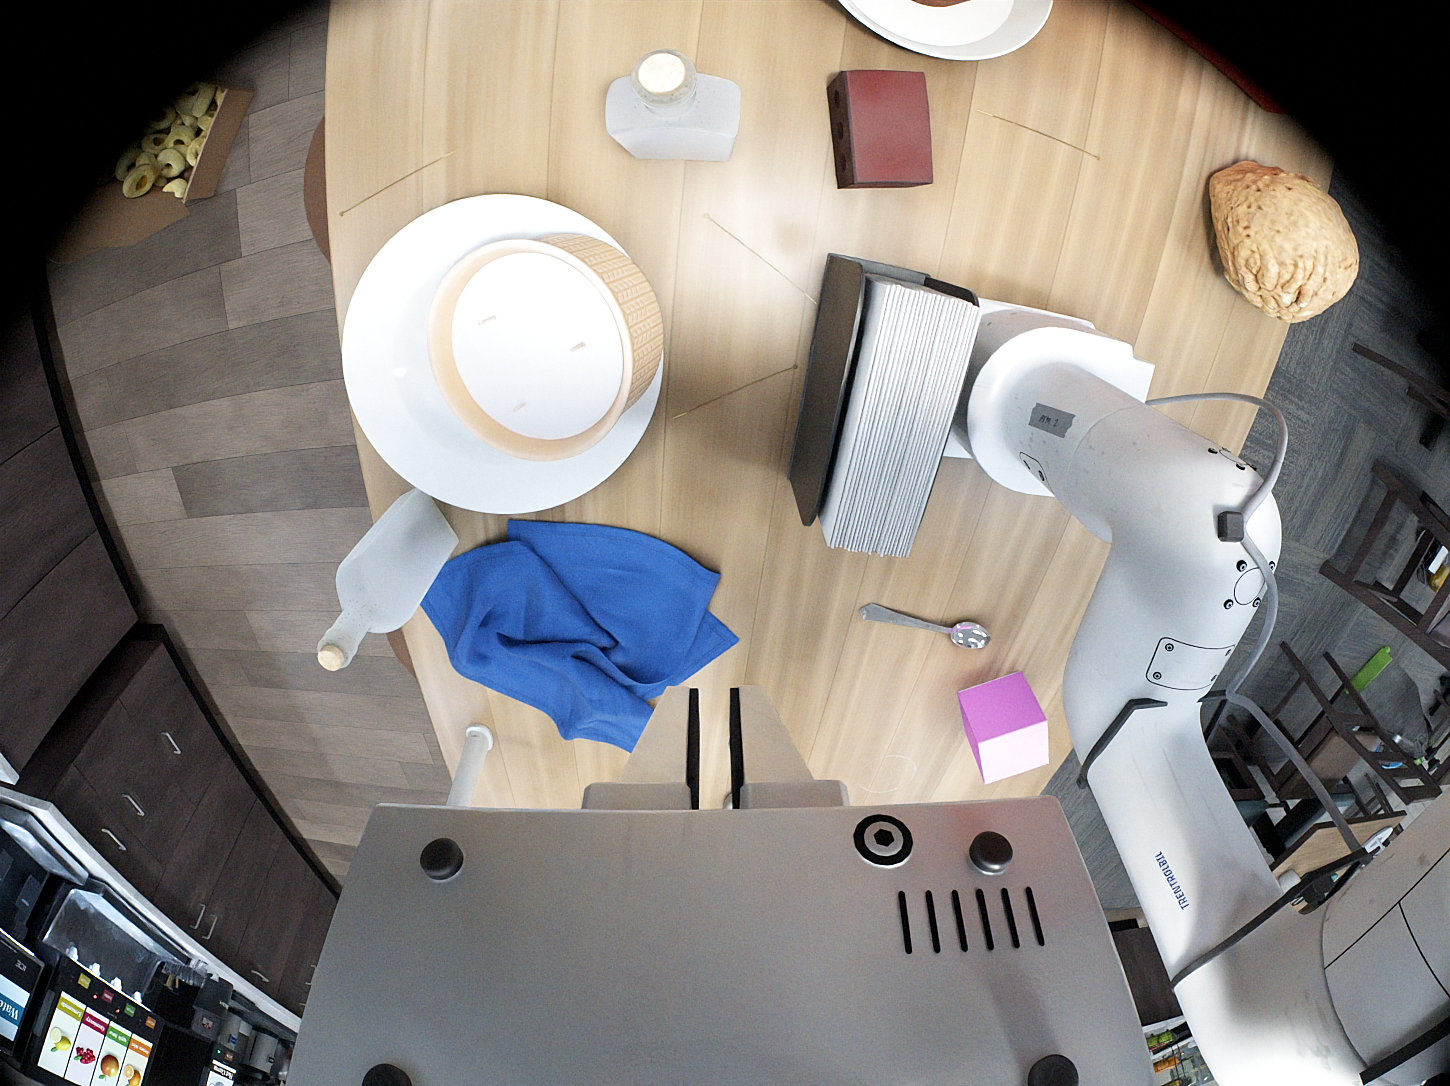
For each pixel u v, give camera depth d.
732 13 0.211
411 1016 0.059
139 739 1.417
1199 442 0.200
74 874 1.132
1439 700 1.917
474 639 0.554
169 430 1.123
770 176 0.295
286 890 2.322
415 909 0.069
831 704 0.633
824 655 0.586
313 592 1.556
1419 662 1.811
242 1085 2.339
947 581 0.525
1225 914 0.180
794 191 0.303
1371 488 1.234
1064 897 0.070
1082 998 0.060
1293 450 1.206
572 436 0.343
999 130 0.258
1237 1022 0.146
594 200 0.303
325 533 1.423
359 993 0.060
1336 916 0.119
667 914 0.070
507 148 0.270
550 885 0.073
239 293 0.924
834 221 0.317
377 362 0.345
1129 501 0.223
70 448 1.038
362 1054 0.054
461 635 0.525
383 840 0.077
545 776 0.711
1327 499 1.298
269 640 1.673
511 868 0.075
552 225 0.292
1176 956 0.188
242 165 0.704
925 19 0.203
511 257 0.263
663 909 0.071
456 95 0.236
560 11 0.202
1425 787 1.171
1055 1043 0.056
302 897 2.459
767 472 0.452
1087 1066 0.053
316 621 1.633
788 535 0.493
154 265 0.798
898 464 0.321
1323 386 1.044
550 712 0.629
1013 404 0.320
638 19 0.212
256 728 1.975
